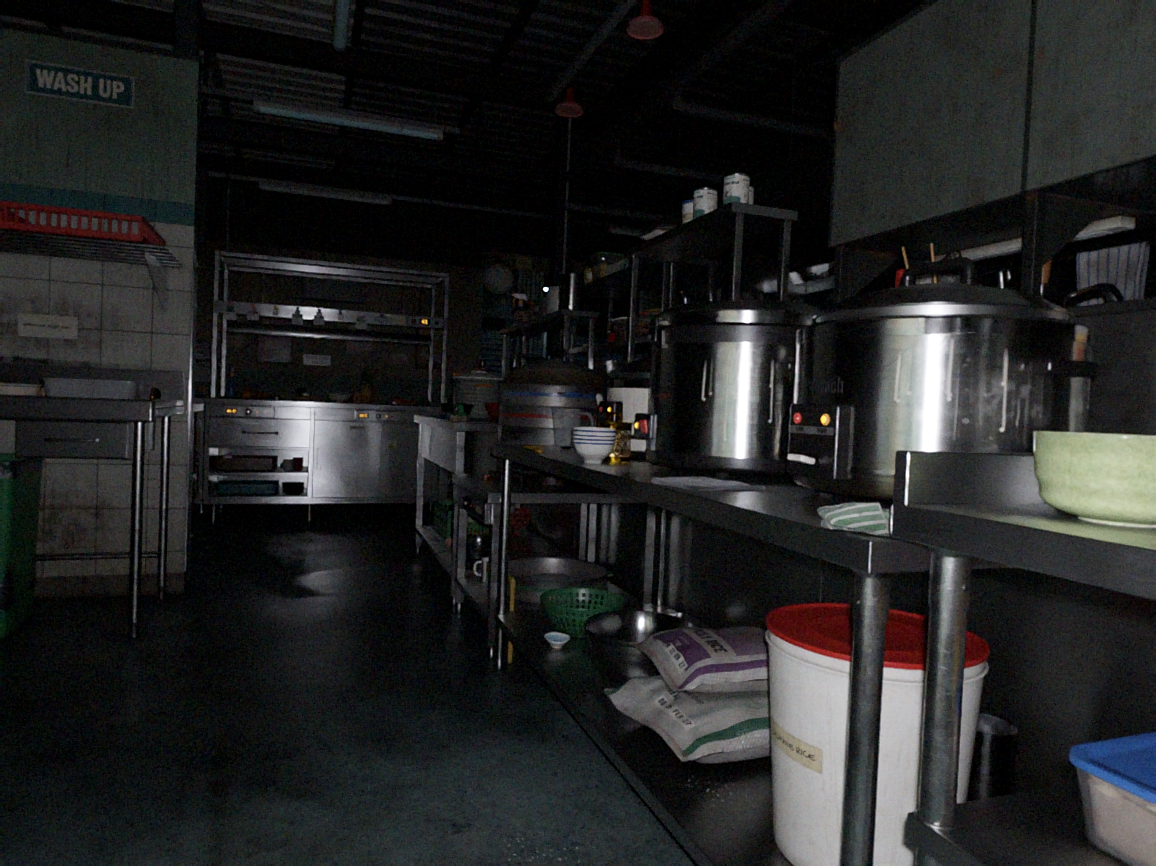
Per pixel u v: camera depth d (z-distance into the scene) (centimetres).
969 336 107.6
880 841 115.8
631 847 163.2
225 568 406.3
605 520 357.9
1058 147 150.6
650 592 299.7
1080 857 78.3
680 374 167.5
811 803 121.1
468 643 296.7
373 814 171.9
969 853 78.1
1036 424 107.9
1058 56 151.2
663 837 167.5
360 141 739.6
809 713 120.4
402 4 500.5
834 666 116.8
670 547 294.2
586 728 181.1
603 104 571.6
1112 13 141.2
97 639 283.4
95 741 201.8
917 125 186.0
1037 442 78.7
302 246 865.3
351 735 211.7
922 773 84.5
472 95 581.4
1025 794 91.1
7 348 325.7
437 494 592.3
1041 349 107.7
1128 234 425.7
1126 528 71.9
